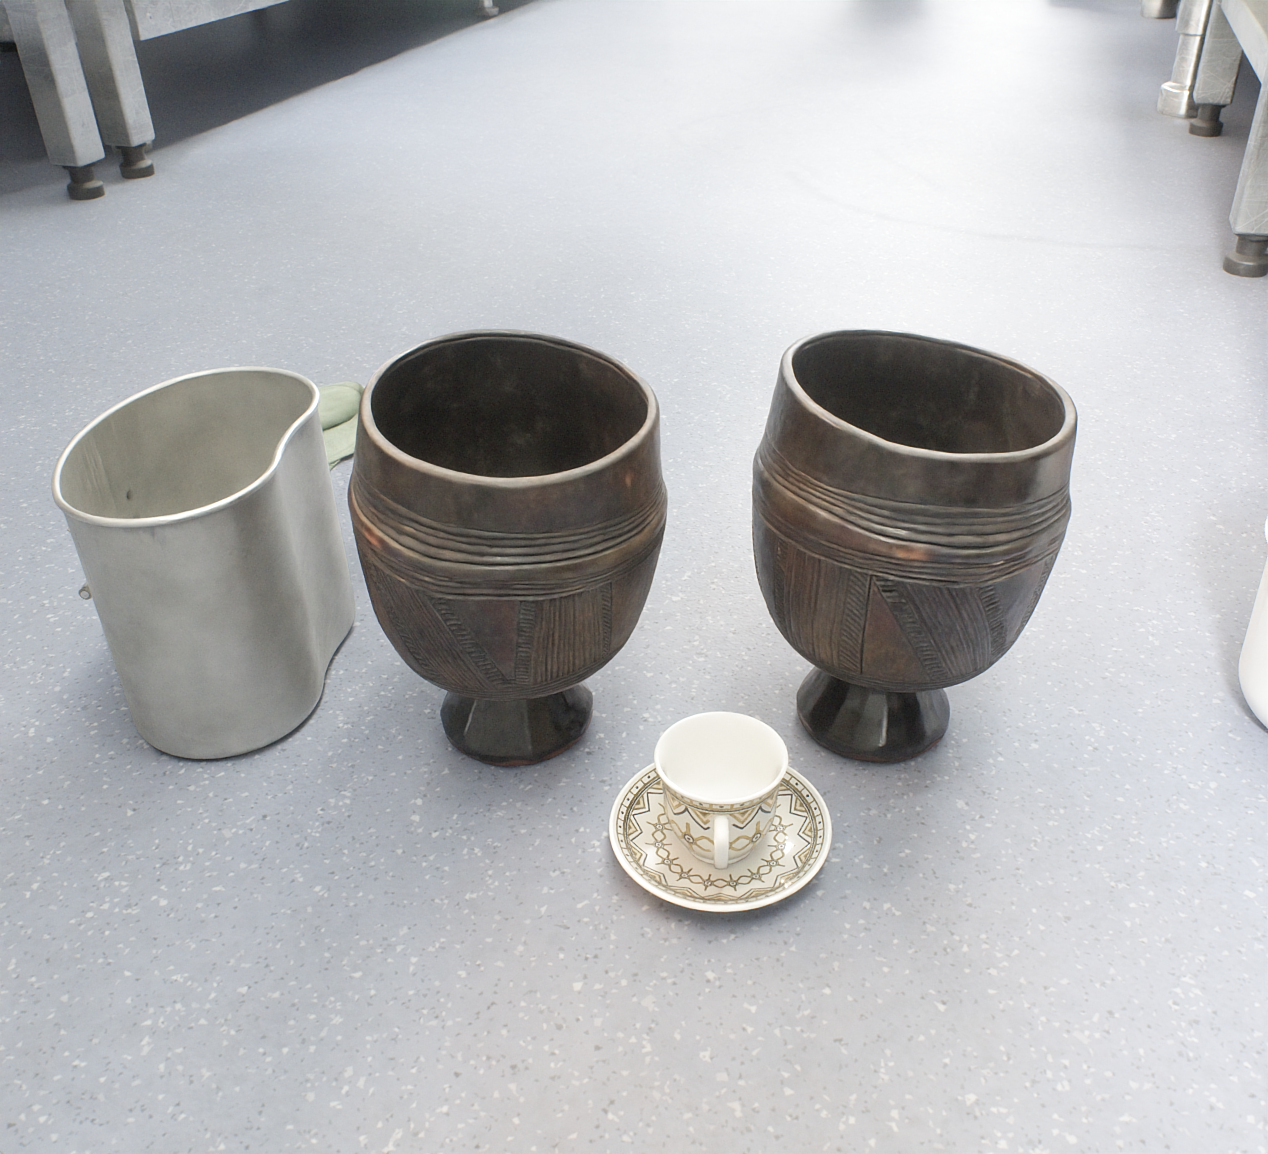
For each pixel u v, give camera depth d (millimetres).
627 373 473
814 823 464
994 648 457
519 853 469
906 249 1069
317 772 510
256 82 1751
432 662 454
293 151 1406
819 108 1542
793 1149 365
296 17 2260
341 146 1422
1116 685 549
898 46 1895
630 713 539
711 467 733
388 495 423
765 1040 397
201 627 477
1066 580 622
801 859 451
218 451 581
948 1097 379
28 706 551
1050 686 550
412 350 470
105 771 513
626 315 948
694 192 1232
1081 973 417
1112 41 1897
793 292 984
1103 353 867
